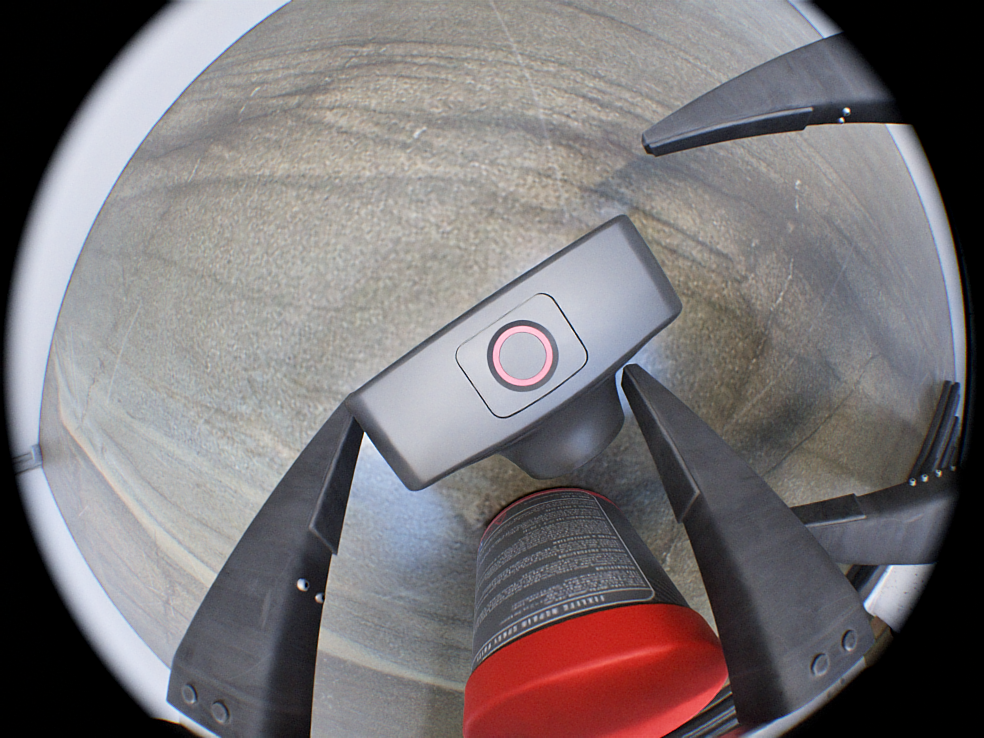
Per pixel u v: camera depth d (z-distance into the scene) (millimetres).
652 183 132
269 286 136
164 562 154
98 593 153
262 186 131
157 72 84
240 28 108
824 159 127
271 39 119
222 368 140
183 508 148
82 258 130
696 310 138
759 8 109
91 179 98
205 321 137
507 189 133
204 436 143
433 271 136
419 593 150
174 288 135
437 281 137
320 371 140
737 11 113
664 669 50
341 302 137
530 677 52
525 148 131
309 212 133
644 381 97
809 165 128
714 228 134
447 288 137
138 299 135
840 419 143
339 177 132
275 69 123
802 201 131
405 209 134
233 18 95
